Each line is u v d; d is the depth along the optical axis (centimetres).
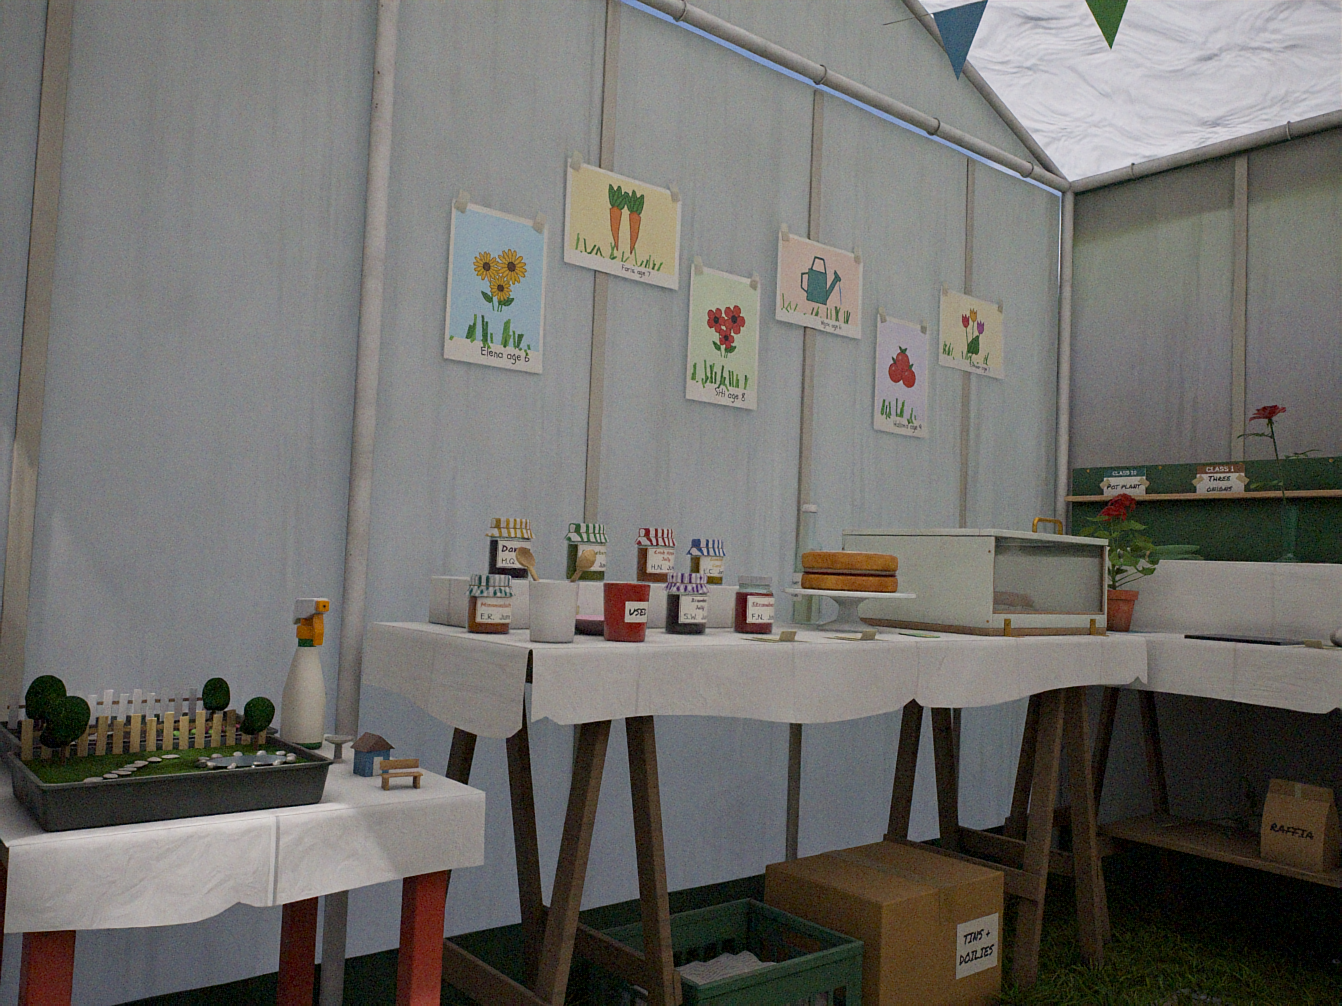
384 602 192.8
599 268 222.8
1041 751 231.2
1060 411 327.5
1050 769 228.7
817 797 262.6
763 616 193.7
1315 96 273.3
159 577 169.8
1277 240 286.9
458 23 204.4
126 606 166.6
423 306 198.7
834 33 270.5
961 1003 212.7
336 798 131.1
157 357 170.1
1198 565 267.0
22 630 157.3
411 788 138.5
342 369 188.7
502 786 207.5
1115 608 264.5
